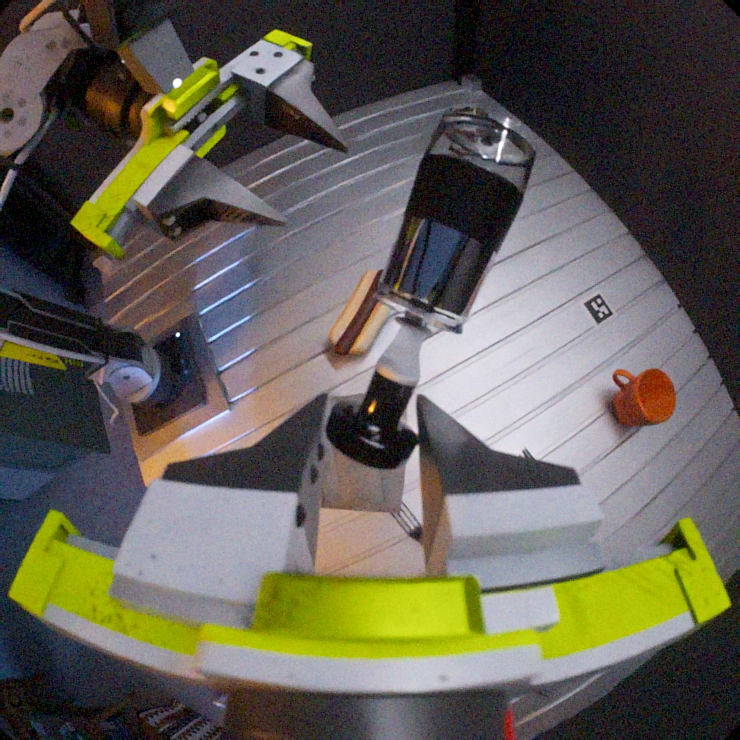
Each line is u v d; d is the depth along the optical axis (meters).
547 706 0.383
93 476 1.406
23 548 1.330
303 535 0.086
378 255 0.616
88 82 0.132
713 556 0.403
